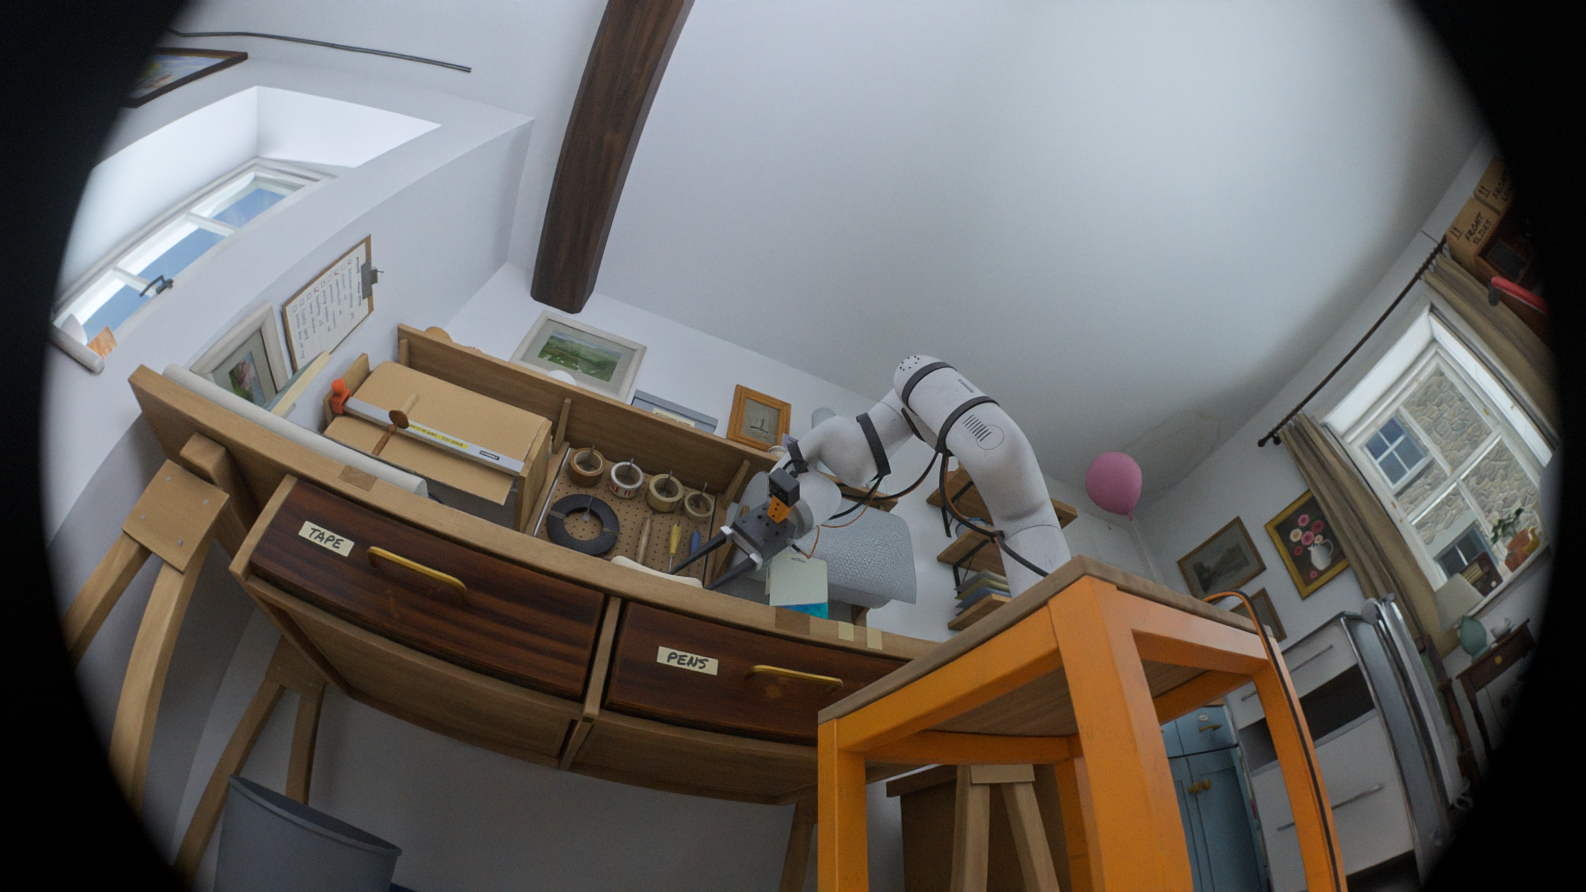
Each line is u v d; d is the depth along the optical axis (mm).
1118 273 1955
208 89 813
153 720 223
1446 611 963
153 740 368
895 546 1391
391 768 764
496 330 1693
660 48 1270
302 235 731
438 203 1182
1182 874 162
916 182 1756
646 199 1808
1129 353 2245
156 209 744
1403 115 1071
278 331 702
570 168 1517
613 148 1478
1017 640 318
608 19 1178
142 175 620
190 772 459
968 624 1731
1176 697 479
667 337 2107
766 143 1667
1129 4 1179
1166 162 1579
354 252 865
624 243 1935
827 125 1618
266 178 1151
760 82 1509
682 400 1906
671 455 1549
